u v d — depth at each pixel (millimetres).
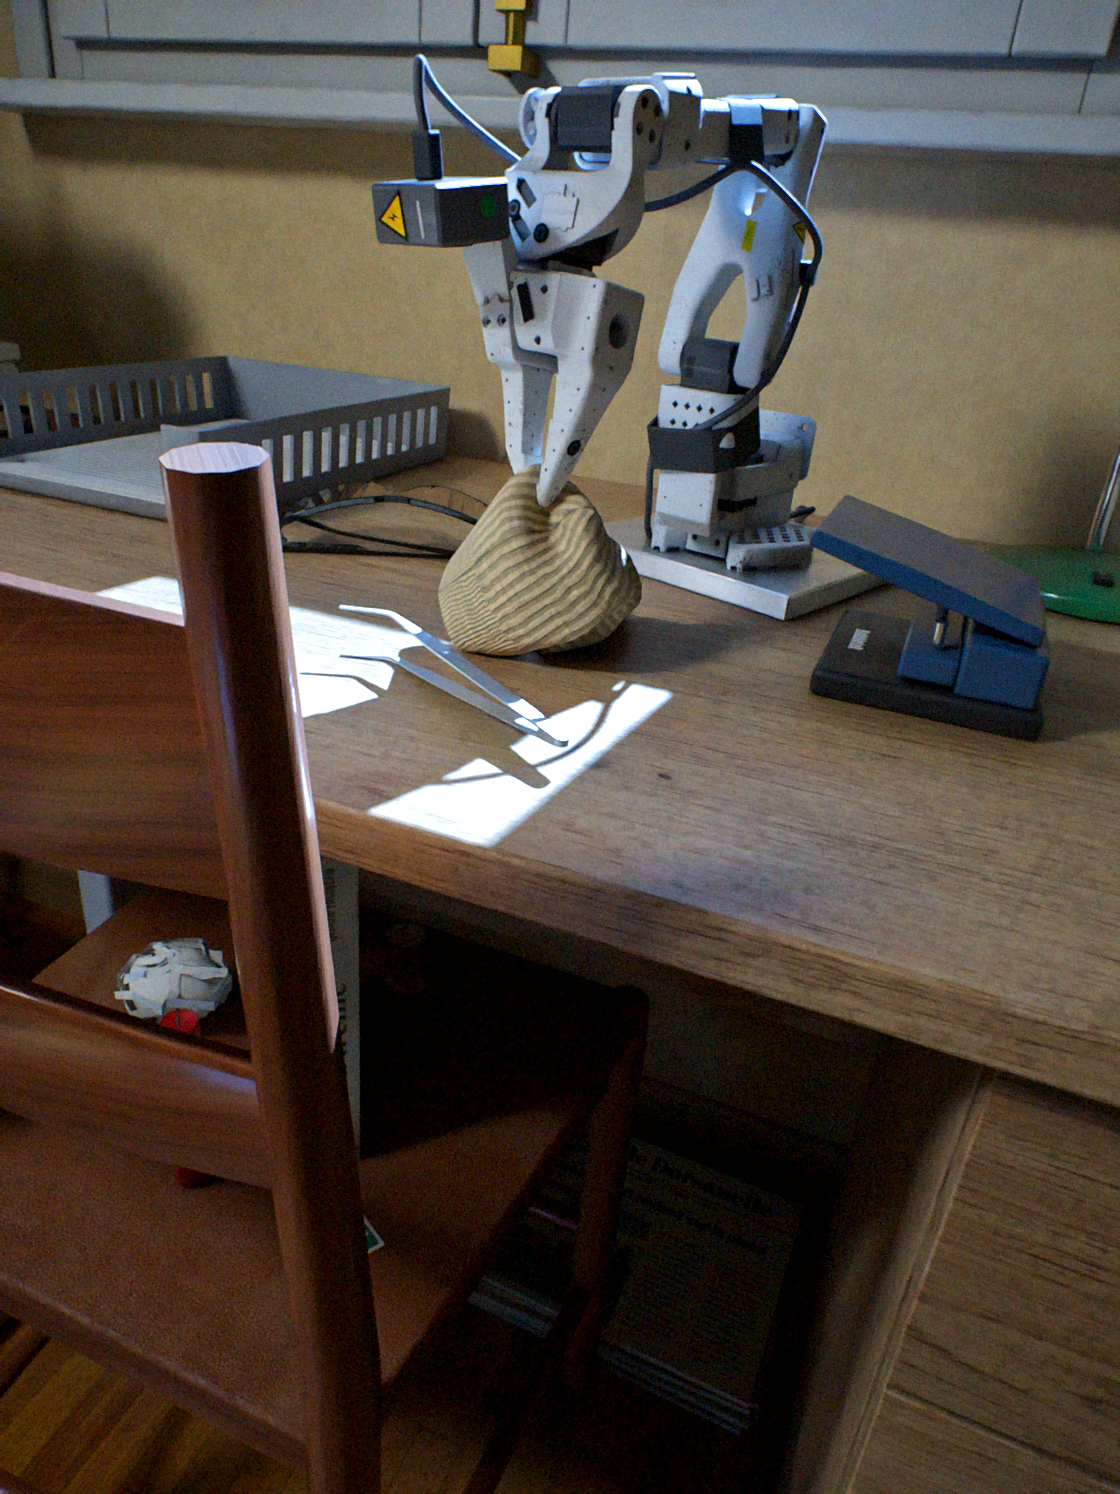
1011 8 690
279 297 1004
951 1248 357
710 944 323
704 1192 1097
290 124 899
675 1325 957
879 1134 713
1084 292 749
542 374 484
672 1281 998
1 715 279
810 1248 1093
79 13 953
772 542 635
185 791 275
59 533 638
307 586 582
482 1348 966
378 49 879
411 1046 676
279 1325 498
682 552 654
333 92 828
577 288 438
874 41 726
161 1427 881
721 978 327
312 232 965
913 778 419
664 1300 979
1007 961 310
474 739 420
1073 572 663
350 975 529
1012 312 771
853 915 326
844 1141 1126
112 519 677
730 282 584
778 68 771
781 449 645
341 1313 390
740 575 616
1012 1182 337
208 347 1057
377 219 429
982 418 806
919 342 803
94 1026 350
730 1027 1128
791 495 674
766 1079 1136
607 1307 968
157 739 269
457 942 781
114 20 943
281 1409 463
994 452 812
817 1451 579
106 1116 368
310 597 565
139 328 1081
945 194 759
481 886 351
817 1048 1093
